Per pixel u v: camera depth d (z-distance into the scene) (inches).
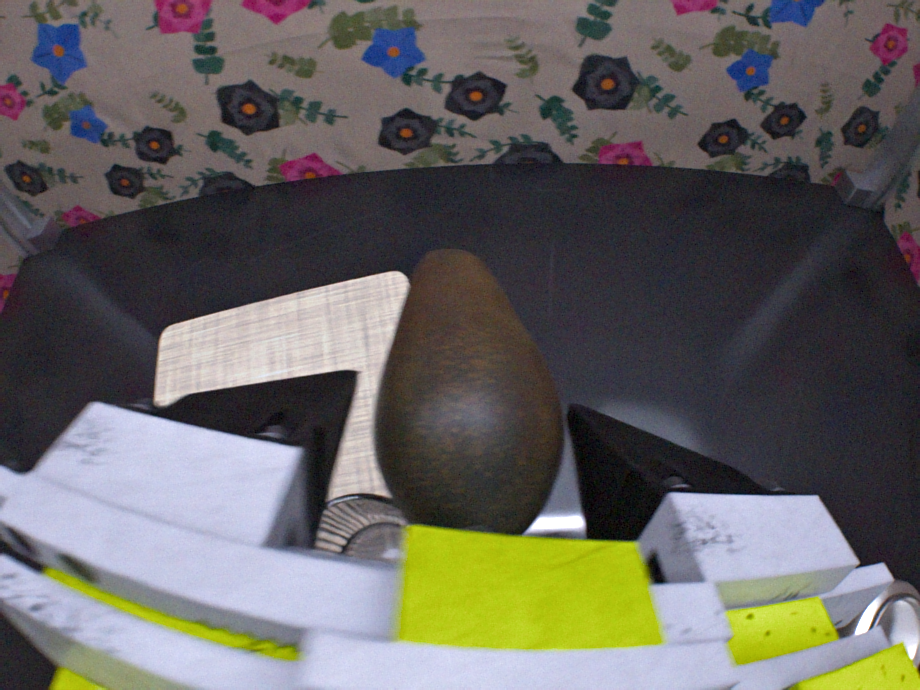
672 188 18.87
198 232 18.40
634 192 18.70
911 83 12.60
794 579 2.48
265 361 15.25
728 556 2.56
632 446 4.19
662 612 2.12
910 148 14.51
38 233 17.64
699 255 17.10
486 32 13.86
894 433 13.24
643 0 12.39
